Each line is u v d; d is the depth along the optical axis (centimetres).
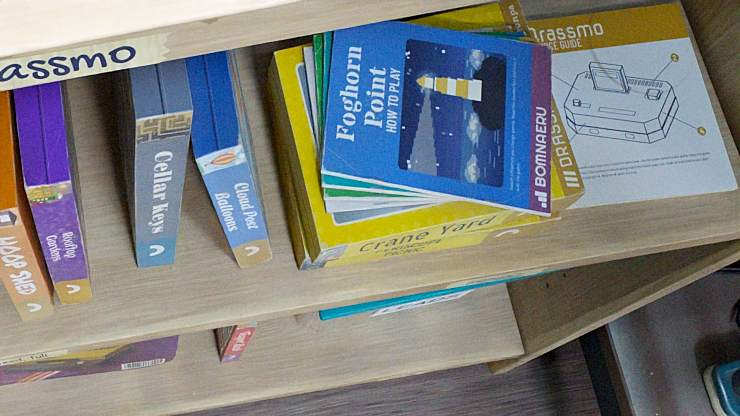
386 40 50.5
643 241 51.5
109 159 56.3
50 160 36.8
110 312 53.1
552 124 48.9
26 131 37.3
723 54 53.1
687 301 77.0
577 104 54.2
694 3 55.1
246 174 39.2
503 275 52.2
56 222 40.4
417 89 49.3
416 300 70.2
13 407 86.1
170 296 53.1
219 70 37.4
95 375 86.4
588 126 53.7
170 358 83.7
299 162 49.6
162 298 53.1
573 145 53.4
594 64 54.9
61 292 51.0
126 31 21.3
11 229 38.3
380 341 84.8
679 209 51.9
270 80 53.8
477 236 51.0
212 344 86.3
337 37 50.8
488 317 84.6
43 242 42.4
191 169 55.6
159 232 47.8
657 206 52.1
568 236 52.0
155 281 53.5
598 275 69.4
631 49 55.0
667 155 52.6
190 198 55.0
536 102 48.4
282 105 51.7
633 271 64.7
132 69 35.7
